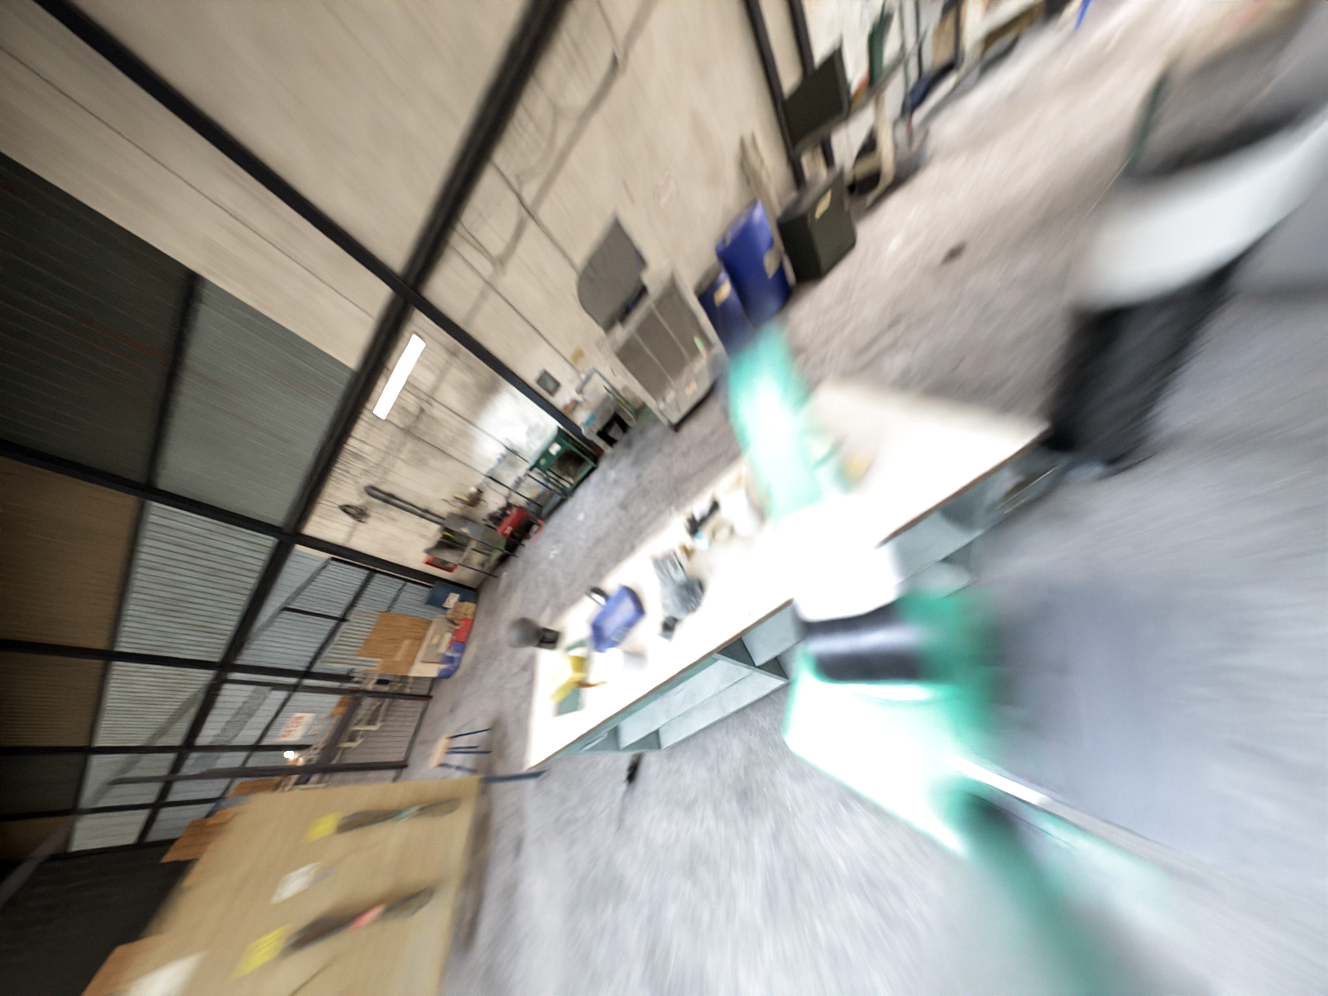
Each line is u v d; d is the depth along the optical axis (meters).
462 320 3.779
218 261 3.018
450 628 5.810
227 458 4.089
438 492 5.154
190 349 3.342
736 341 0.353
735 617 0.833
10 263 2.733
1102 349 0.790
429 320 3.701
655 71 2.940
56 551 4.292
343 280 3.311
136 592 4.948
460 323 3.793
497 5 2.529
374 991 1.260
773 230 3.857
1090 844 0.238
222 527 4.625
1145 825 0.174
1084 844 0.240
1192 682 0.185
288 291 3.262
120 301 3.023
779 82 3.135
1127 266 0.656
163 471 3.994
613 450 4.919
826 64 2.573
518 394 4.483
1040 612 0.239
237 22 2.315
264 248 3.037
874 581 0.283
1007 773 0.488
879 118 2.673
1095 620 0.220
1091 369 0.836
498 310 3.804
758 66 3.077
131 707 6.536
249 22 2.326
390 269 3.345
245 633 5.935
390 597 6.384
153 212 2.750
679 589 0.892
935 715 0.328
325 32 2.423
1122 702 0.197
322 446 4.186
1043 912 0.114
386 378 3.964
